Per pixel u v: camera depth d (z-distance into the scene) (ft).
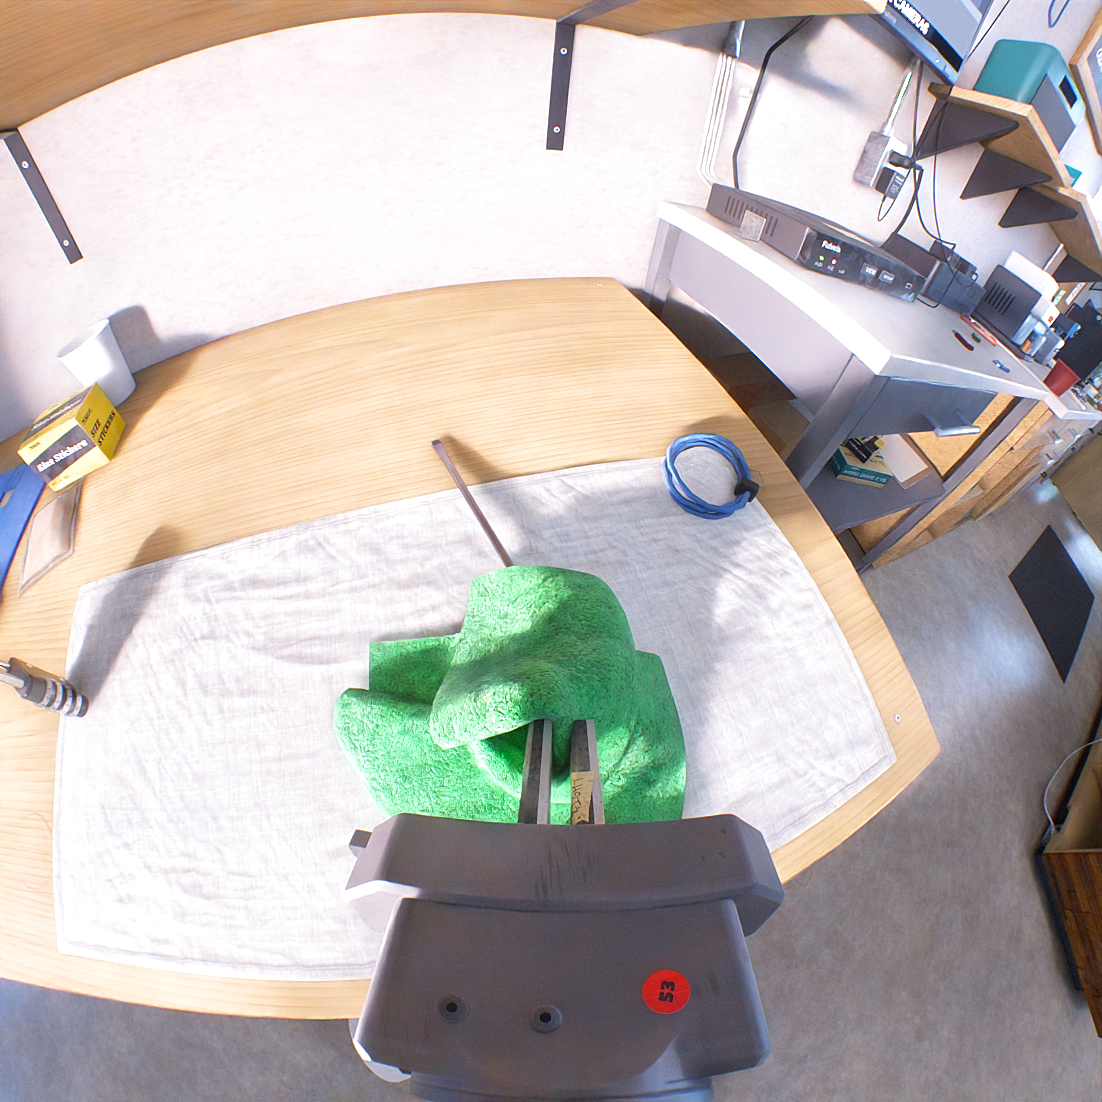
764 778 0.668
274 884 0.496
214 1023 1.256
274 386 1.230
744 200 1.224
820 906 2.126
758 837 0.287
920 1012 1.315
